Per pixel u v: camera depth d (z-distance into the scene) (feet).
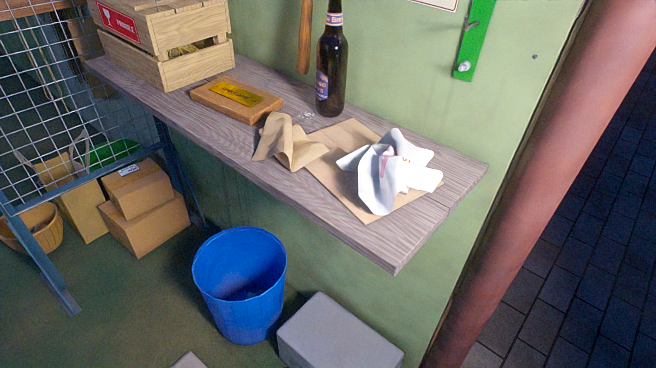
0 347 4.189
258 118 2.444
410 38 2.160
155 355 4.189
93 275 4.924
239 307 3.666
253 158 2.159
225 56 2.938
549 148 1.907
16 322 4.410
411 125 2.447
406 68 2.270
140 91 2.702
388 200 1.858
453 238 2.679
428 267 3.000
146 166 5.074
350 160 2.004
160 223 5.165
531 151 2.008
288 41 2.808
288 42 2.813
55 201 5.095
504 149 2.112
